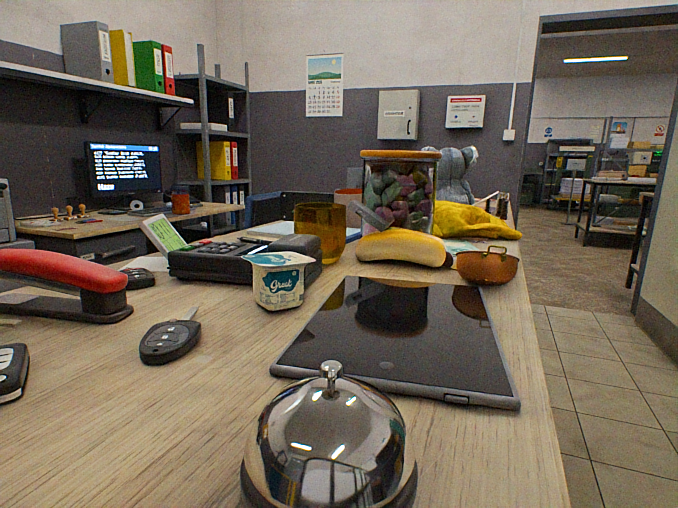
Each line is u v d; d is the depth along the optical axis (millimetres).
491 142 3053
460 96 2997
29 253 389
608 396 2016
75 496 188
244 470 189
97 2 2589
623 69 9624
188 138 3464
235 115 3758
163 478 200
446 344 331
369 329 357
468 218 850
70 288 384
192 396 268
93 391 271
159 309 416
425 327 364
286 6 3376
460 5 2933
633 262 3733
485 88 2990
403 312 399
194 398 266
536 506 189
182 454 216
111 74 2407
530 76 2875
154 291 470
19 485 193
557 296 3519
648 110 10214
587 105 10638
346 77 3328
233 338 354
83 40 2345
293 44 3424
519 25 2833
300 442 168
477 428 243
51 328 365
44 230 1931
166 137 3237
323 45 3338
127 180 2722
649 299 2734
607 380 2166
